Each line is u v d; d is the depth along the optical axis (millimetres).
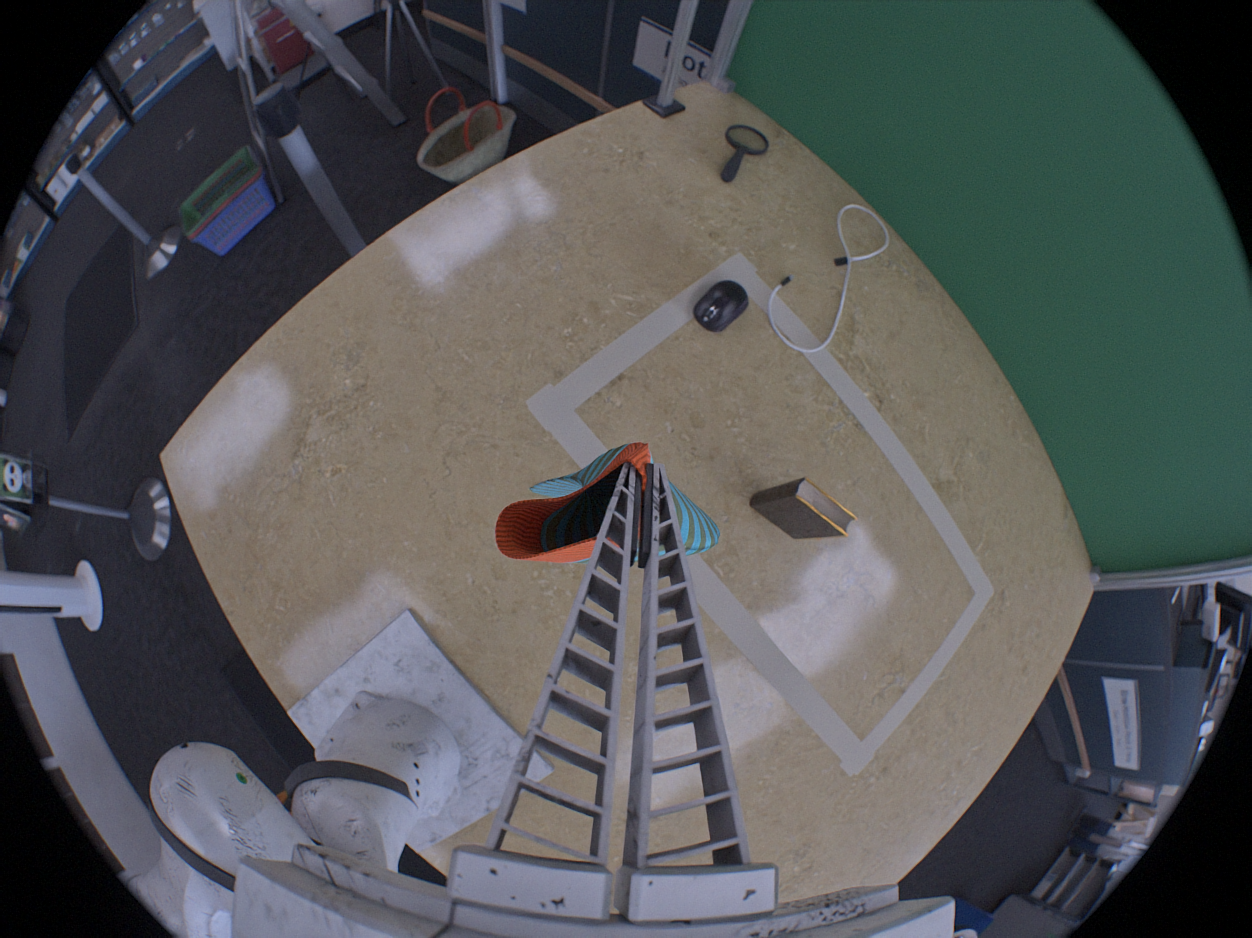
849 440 623
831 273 677
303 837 178
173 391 1254
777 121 741
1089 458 572
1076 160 300
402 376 573
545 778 495
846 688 555
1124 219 279
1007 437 668
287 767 1059
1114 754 793
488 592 535
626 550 111
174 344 1286
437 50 1644
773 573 576
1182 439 324
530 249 626
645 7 824
